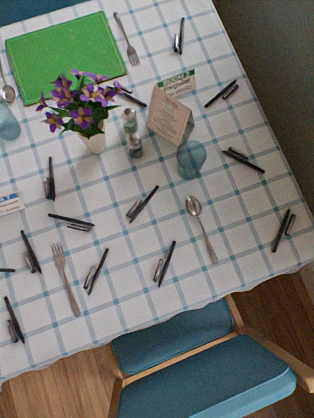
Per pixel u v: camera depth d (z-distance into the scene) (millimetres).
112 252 926
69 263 919
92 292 904
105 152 984
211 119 1007
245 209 953
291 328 1607
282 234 939
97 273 904
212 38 1063
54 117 745
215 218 947
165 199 957
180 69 1040
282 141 1413
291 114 1281
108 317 891
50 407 1531
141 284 909
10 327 873
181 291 906
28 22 1070
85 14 1078
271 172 975
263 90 1418
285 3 1095
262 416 1530
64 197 956
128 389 973
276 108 1369
